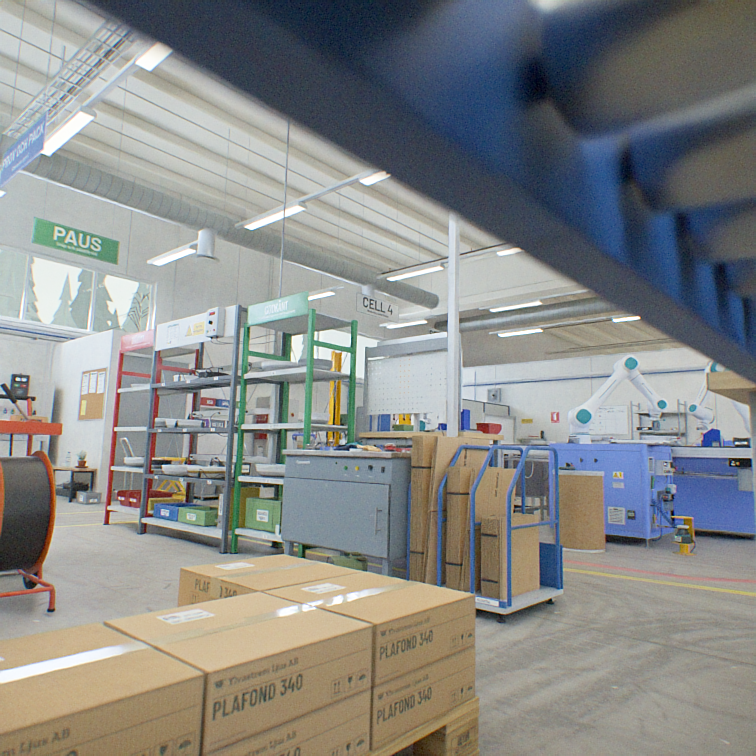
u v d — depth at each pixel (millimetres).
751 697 1893
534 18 188
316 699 1095
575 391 13108
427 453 3123
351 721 1159
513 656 2222
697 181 224
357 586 1564
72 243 7089
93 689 854
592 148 218
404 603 1402
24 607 2709
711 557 4700
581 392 13013
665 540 5648
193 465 5314
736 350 404
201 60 118
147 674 917
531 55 184
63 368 9346
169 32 111
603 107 174
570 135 203
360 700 1182
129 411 8388
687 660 2231
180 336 5038
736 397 1111
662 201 237
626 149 248
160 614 1252
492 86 164
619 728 1648
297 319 4281
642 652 2310
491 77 164
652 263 264
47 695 829
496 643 2373
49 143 6311
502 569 2795
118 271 10654
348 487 3277
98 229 10436
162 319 11230
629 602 3124
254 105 133
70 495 7822
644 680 2015
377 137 145
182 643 1070
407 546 3093
